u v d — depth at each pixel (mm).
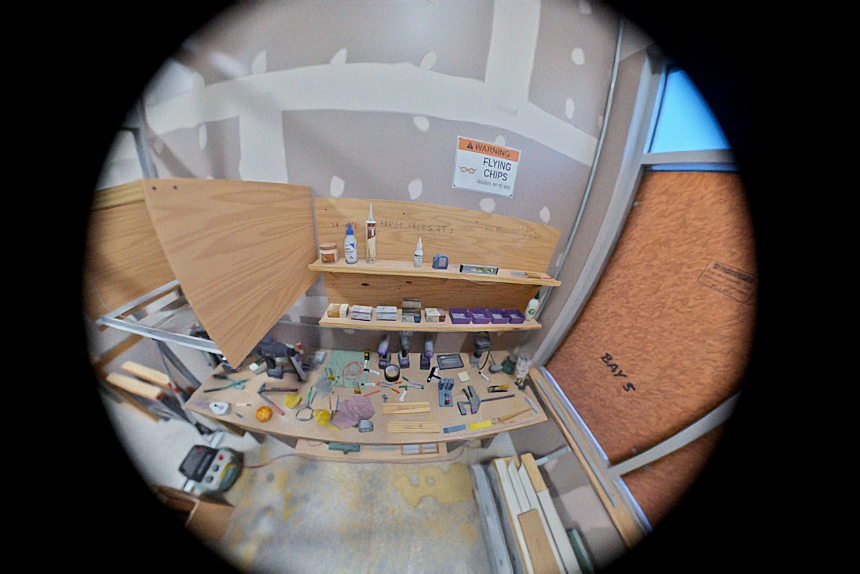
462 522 786
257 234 455
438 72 540
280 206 547
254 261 454
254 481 782
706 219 344
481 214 858
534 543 438
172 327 366
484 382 1142
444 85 570
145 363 800
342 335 1203
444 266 882
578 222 894
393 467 1109
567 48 454
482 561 569
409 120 640
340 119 607
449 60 514
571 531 461
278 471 898
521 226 902
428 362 1180
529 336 1344
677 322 459
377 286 1012
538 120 646
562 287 1049
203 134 506
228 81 423
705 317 354
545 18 389
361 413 823
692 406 337
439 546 657
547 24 404
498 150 720
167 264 557
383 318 979
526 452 1099
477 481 945
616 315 763
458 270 906
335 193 765
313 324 1106
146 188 147
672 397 420
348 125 625
